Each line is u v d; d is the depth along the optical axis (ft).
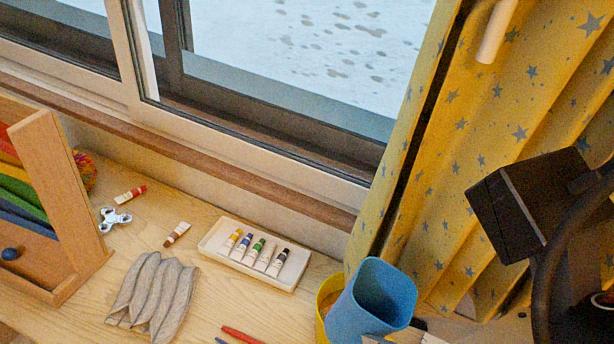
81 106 3.201
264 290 2.601
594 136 1.494
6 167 2.138
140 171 3.346
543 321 0.608
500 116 1.381
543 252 0.604
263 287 2.616
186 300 2.411
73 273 2.445
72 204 2.225
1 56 3.639
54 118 1.944
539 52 1.199
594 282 0.732
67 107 3.176
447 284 2.127
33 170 1.932
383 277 1.411
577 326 0.672
